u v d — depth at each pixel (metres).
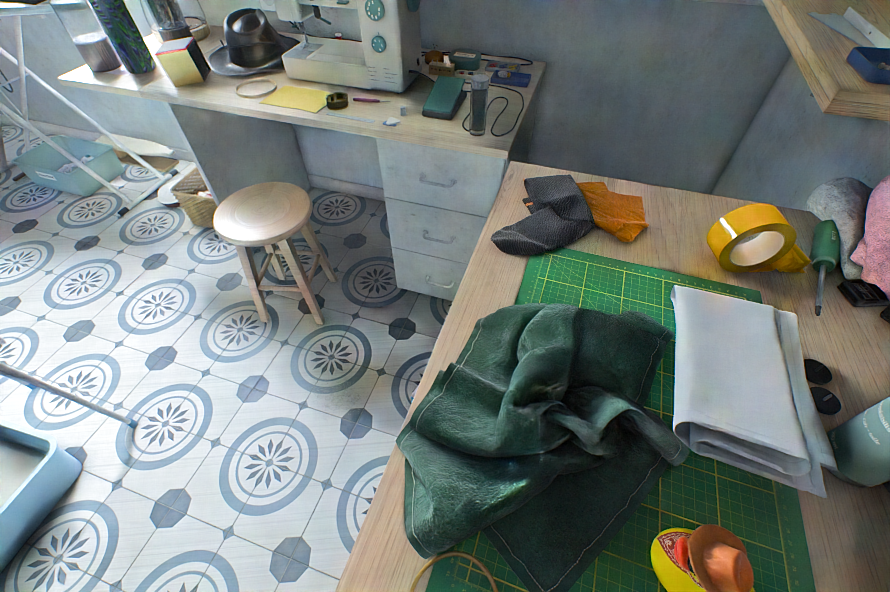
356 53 1.298
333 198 2.170
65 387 1.471
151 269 1.848
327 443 1.330
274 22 1.648
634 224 0.617
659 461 0.400
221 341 1.591
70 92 2.325
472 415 0.422
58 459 1.192
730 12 1.191
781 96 1.211
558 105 1.532
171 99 1.297
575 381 0.455
